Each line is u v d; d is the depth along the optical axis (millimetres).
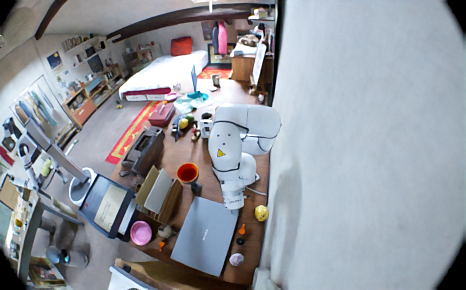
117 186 599
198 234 544
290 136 439
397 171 62
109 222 461
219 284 525
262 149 490
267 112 343
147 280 331
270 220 517
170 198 601
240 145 329
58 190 1259
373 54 86
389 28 54
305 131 304
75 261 586
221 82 1455
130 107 2589
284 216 350
